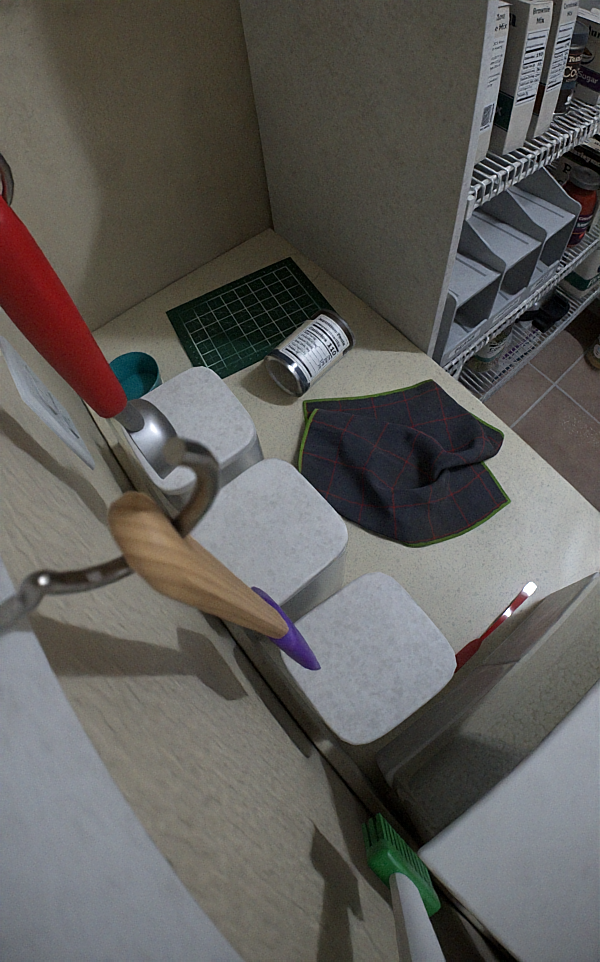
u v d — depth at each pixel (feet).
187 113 2.202
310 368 2.197
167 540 0.232
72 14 1.579
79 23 1.620
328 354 2.238
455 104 1.381
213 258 2.966
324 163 2.176
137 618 0.729
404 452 2.096
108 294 2.662
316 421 2.204
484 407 2.197
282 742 0.995
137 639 0.650
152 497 1.894
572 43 1.610
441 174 1.626
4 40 1.498
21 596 0.209
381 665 1.082
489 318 2.765
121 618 0.654
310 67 1.822
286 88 2.042
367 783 1.306
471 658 1.622
